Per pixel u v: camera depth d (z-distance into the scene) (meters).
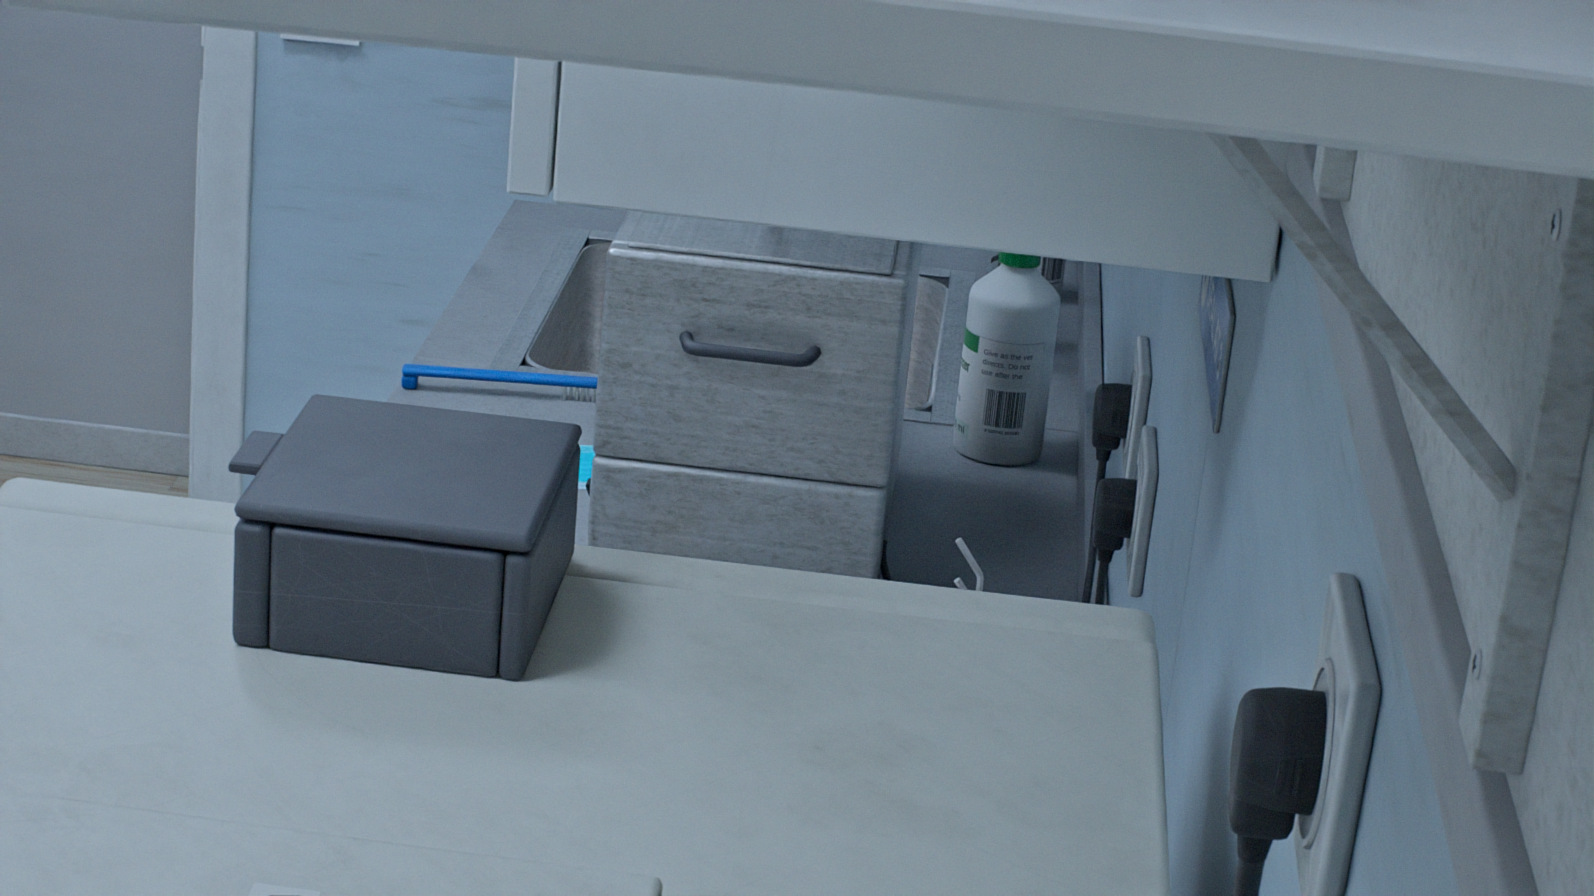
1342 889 0.862
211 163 3.183
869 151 1.261
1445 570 0.784
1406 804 0.776
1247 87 0.498
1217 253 1.263
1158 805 1.119
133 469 4.756
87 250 4.644
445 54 3.132
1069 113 0.503
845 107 1.255
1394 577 0.825
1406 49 0.496
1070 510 2.491
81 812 1.016
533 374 2.623
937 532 2.420
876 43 0.501
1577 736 0.603
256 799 1.059
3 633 1.163
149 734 1.096
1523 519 0.634
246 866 0.993
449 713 1.137
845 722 1.162
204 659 1.160
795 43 0.502
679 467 2.177
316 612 1.164
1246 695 0.892
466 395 2.614
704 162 1.268
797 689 1.185
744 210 1.274
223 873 0.987
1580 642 0.611
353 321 3.239
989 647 1.239
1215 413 1.456
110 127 4.573
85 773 1.063
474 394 2.618
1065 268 3.123
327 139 3.173
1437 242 0.866
